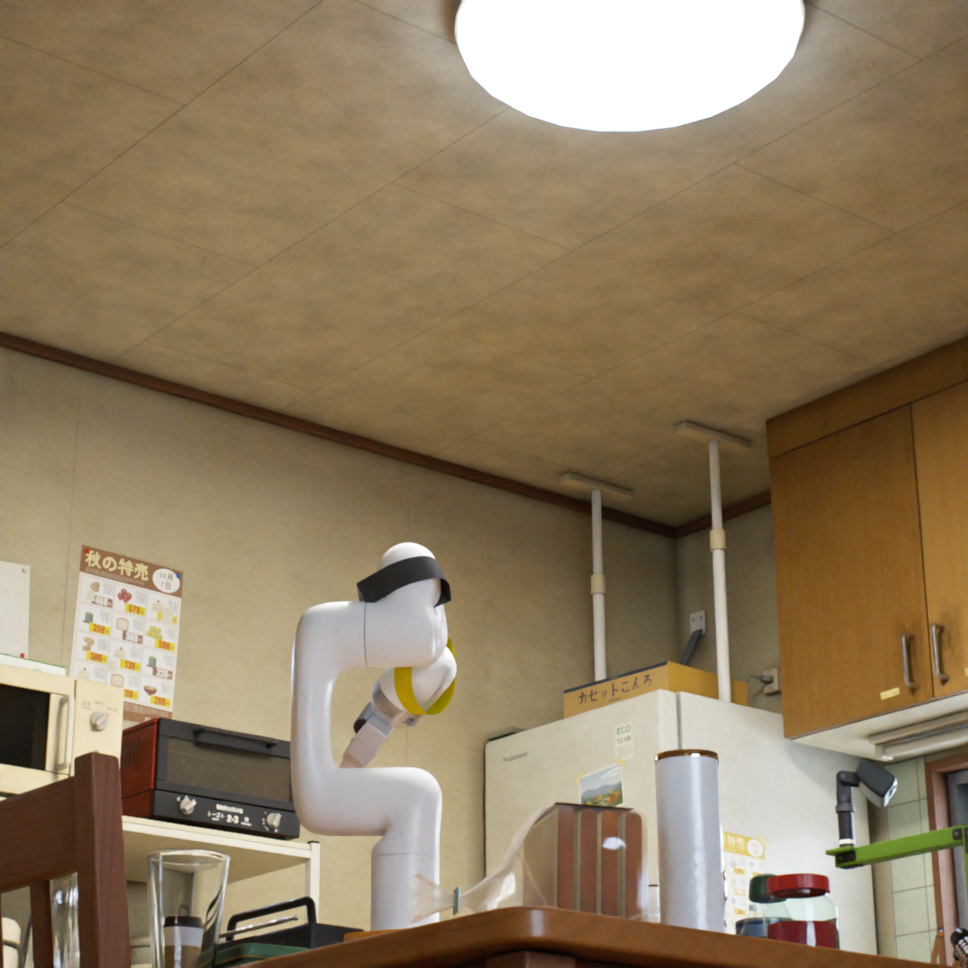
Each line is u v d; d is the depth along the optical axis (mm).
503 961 1836
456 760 5285
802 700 4963
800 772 5063
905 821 5122
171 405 5057
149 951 4329
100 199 4240
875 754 4948
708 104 3725
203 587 4969
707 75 3618
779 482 5180
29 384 4833
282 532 5153
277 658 5041
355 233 4370
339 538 5254
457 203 4254
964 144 4041
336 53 3755
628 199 4239
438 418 5256
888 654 4791
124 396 4982
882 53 3754
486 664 5431
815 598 5003
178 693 4847
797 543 5088
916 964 2063
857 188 4197
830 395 5111
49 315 4724
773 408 5198
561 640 5612
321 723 2614
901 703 4730
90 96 3886
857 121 3965
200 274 4540
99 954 1685
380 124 3976
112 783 1735
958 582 4681
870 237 4385
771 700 5560
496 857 5172
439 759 5253
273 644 5045
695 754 2105
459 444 5410
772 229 4354
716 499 5269
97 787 1725
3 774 4050
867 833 5147
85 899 1707
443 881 5157
